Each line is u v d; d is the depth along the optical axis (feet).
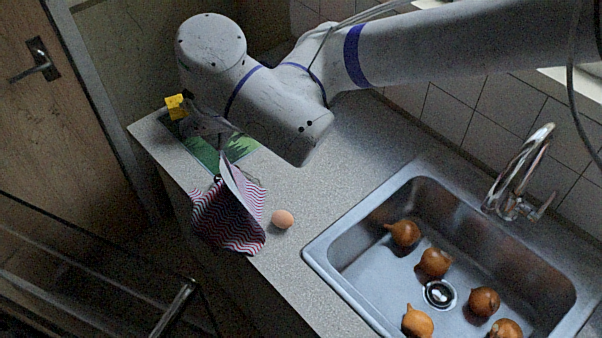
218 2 5.563
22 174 5.110
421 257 4.017
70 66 4.763
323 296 3.355
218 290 6.553
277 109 2.166
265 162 4.135
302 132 2.154
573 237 3.670
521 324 3.801
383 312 3.859
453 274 4.075
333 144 4.272
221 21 2.159
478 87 3.654
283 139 2.180
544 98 3.272
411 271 4.091
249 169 4.084
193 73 2.109
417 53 2.025
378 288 3.991
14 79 4.254
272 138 2.202
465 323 3.804
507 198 3.627
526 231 3.693
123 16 4.835
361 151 4.220
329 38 2.372
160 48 5.379
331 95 2.430
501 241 3.776
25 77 4.514
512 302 3.918
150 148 4.232
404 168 4.082
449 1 3.722
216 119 2.425
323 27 2.534
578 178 3.423
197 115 2.369
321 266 3.495
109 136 5.583
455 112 3.979
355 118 4.482
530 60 1.780
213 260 5.446
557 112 3.256
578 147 3.279
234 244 3.600
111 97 5.311
